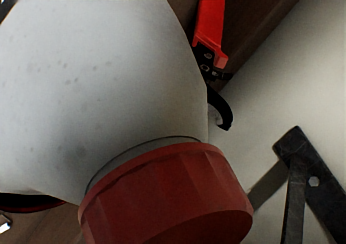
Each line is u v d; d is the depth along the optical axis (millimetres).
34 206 384
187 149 130
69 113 139
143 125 135
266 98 366
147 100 137
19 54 157
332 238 315
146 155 127
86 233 135
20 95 154
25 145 150
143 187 124
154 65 141
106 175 128
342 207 308
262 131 366
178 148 129
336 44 328
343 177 314
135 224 119
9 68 159
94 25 145
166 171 125
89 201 130
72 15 148
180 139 139
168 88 142
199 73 161
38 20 154
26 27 157
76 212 506
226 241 140
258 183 363
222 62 316
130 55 139
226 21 377
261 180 362
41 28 152
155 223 118
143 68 139
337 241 308
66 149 139
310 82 339
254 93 375
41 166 147
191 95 150
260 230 357
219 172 133
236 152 382
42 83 148
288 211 273
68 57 143
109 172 128
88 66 139
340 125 319
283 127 352
